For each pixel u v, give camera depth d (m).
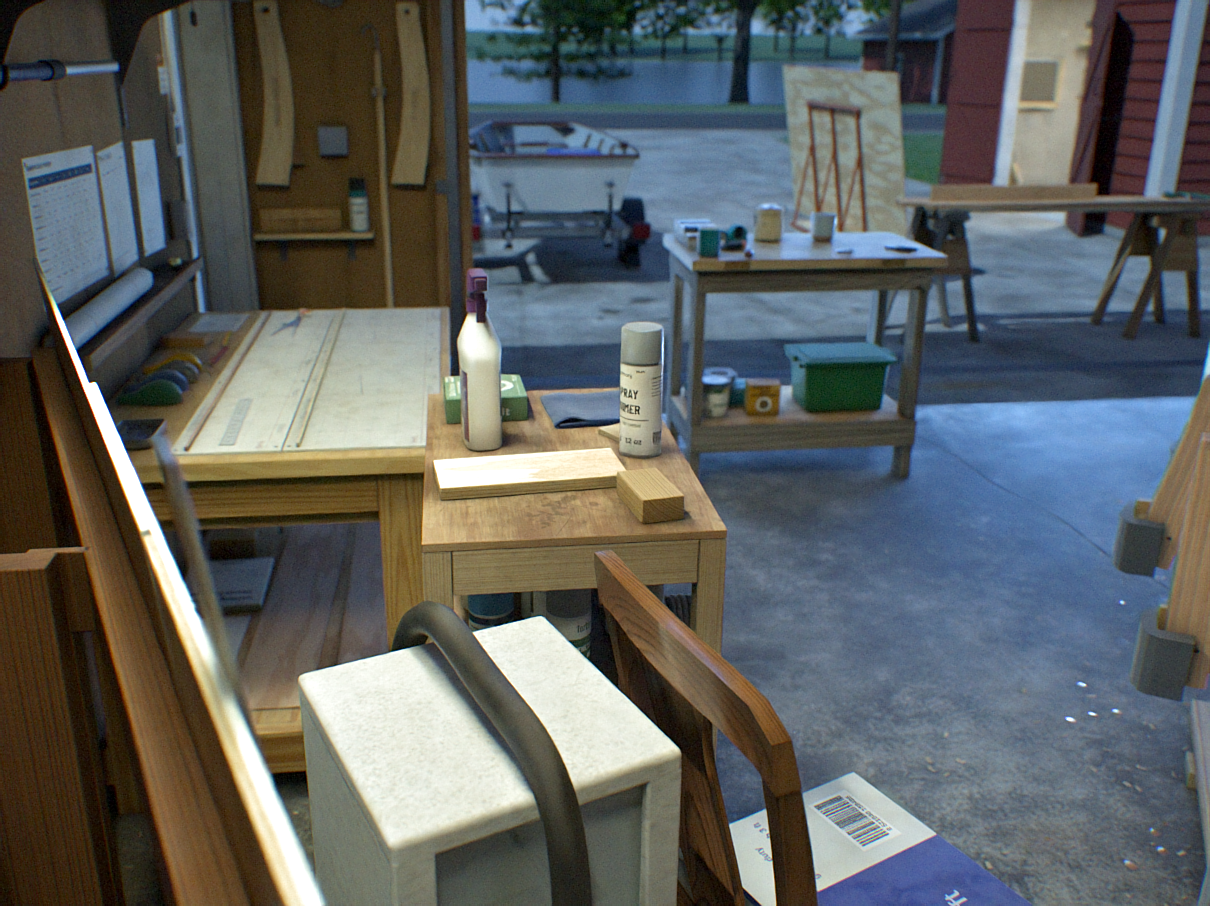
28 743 1.124
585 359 5.892
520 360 5.860
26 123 2.069
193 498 2.181
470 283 1.711
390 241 4.441
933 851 1.544
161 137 3.048
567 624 1.591
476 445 1.757
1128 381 5.608
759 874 1.498
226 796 0.649
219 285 4.290
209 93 4.050
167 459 0.555
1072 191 6.390
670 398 4.497
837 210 8.744
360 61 4.206
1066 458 4.544
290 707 2.461
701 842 1.301
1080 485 4.264
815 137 9.038
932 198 6.285
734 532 3.819
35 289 2.083
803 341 6.299
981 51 11.783
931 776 2.552
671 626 1.139
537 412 1.953
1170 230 6.284
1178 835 2.369
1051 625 3.226
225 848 0.700
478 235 7.432
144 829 2.353
